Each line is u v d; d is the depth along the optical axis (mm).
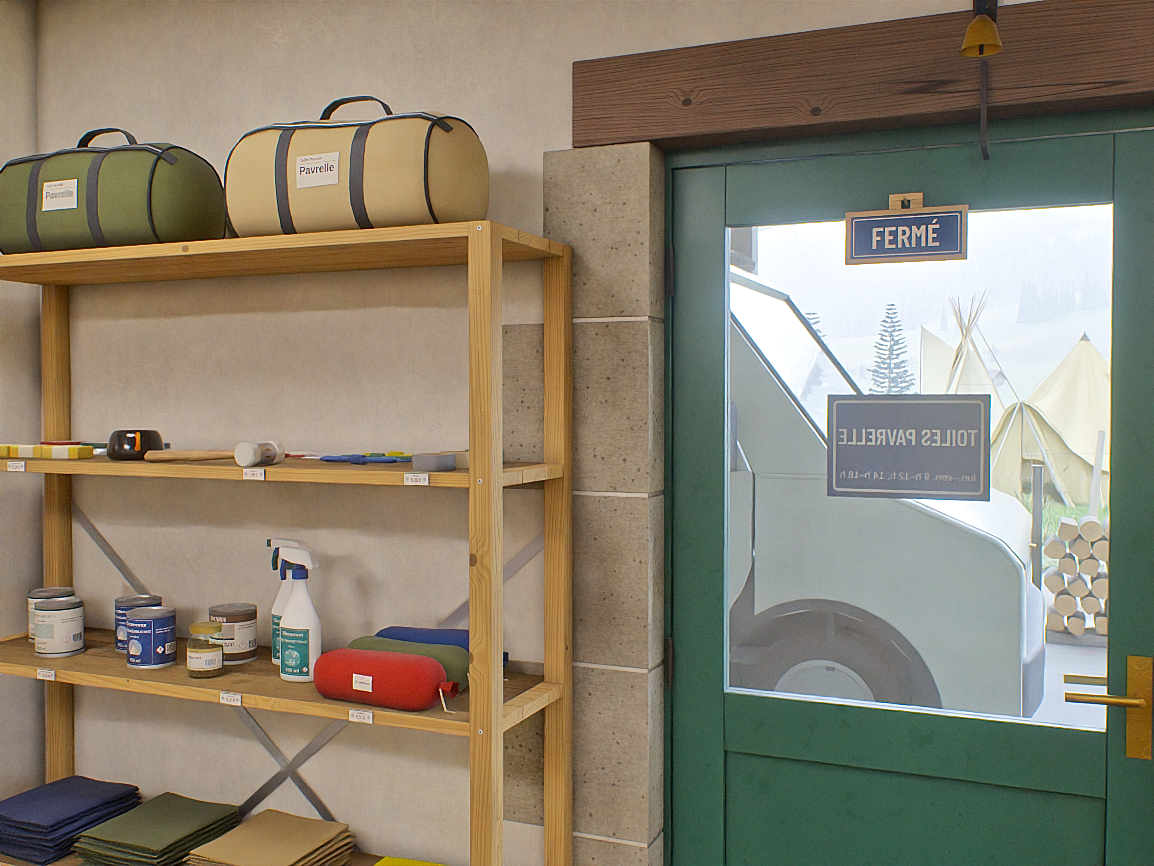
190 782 2667
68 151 2382
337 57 2455
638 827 2214
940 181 2053
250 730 2592
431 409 2382
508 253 2163
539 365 2276
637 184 2184
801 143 2149
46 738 2851
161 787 2703
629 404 2201
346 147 2077
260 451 2148
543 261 2268
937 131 2050
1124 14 1837
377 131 2061
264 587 2567
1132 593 1943
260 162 2149
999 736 2034
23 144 2776
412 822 2424
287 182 2134
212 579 2626
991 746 2040
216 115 2591
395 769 2438
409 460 2154
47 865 2403
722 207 2216
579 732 2260
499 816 1963
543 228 2267
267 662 2403
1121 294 1939
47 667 2358
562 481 2214
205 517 2630
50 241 2386
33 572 2816
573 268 2242
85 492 2779
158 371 2677
